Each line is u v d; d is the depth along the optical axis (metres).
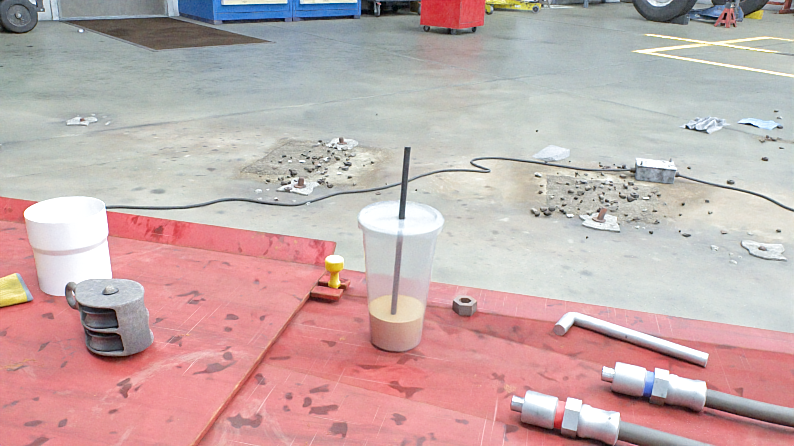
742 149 2.707
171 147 2.412
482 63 4.419
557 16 7.724
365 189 2.065
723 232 1.875
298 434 0.659
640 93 3.698
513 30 6.243
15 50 4.142
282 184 2.083
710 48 5.622
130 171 2.154
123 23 5.486
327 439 0.654
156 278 0.913
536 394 0.681
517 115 3.093
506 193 2.109
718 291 1.552
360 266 1.594
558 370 0.777
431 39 5.419
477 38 5.598
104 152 2.326
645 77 4.180
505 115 3.083
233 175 2.159
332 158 2.351
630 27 6.928
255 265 0.961
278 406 0.697
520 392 0.736
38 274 0.861
